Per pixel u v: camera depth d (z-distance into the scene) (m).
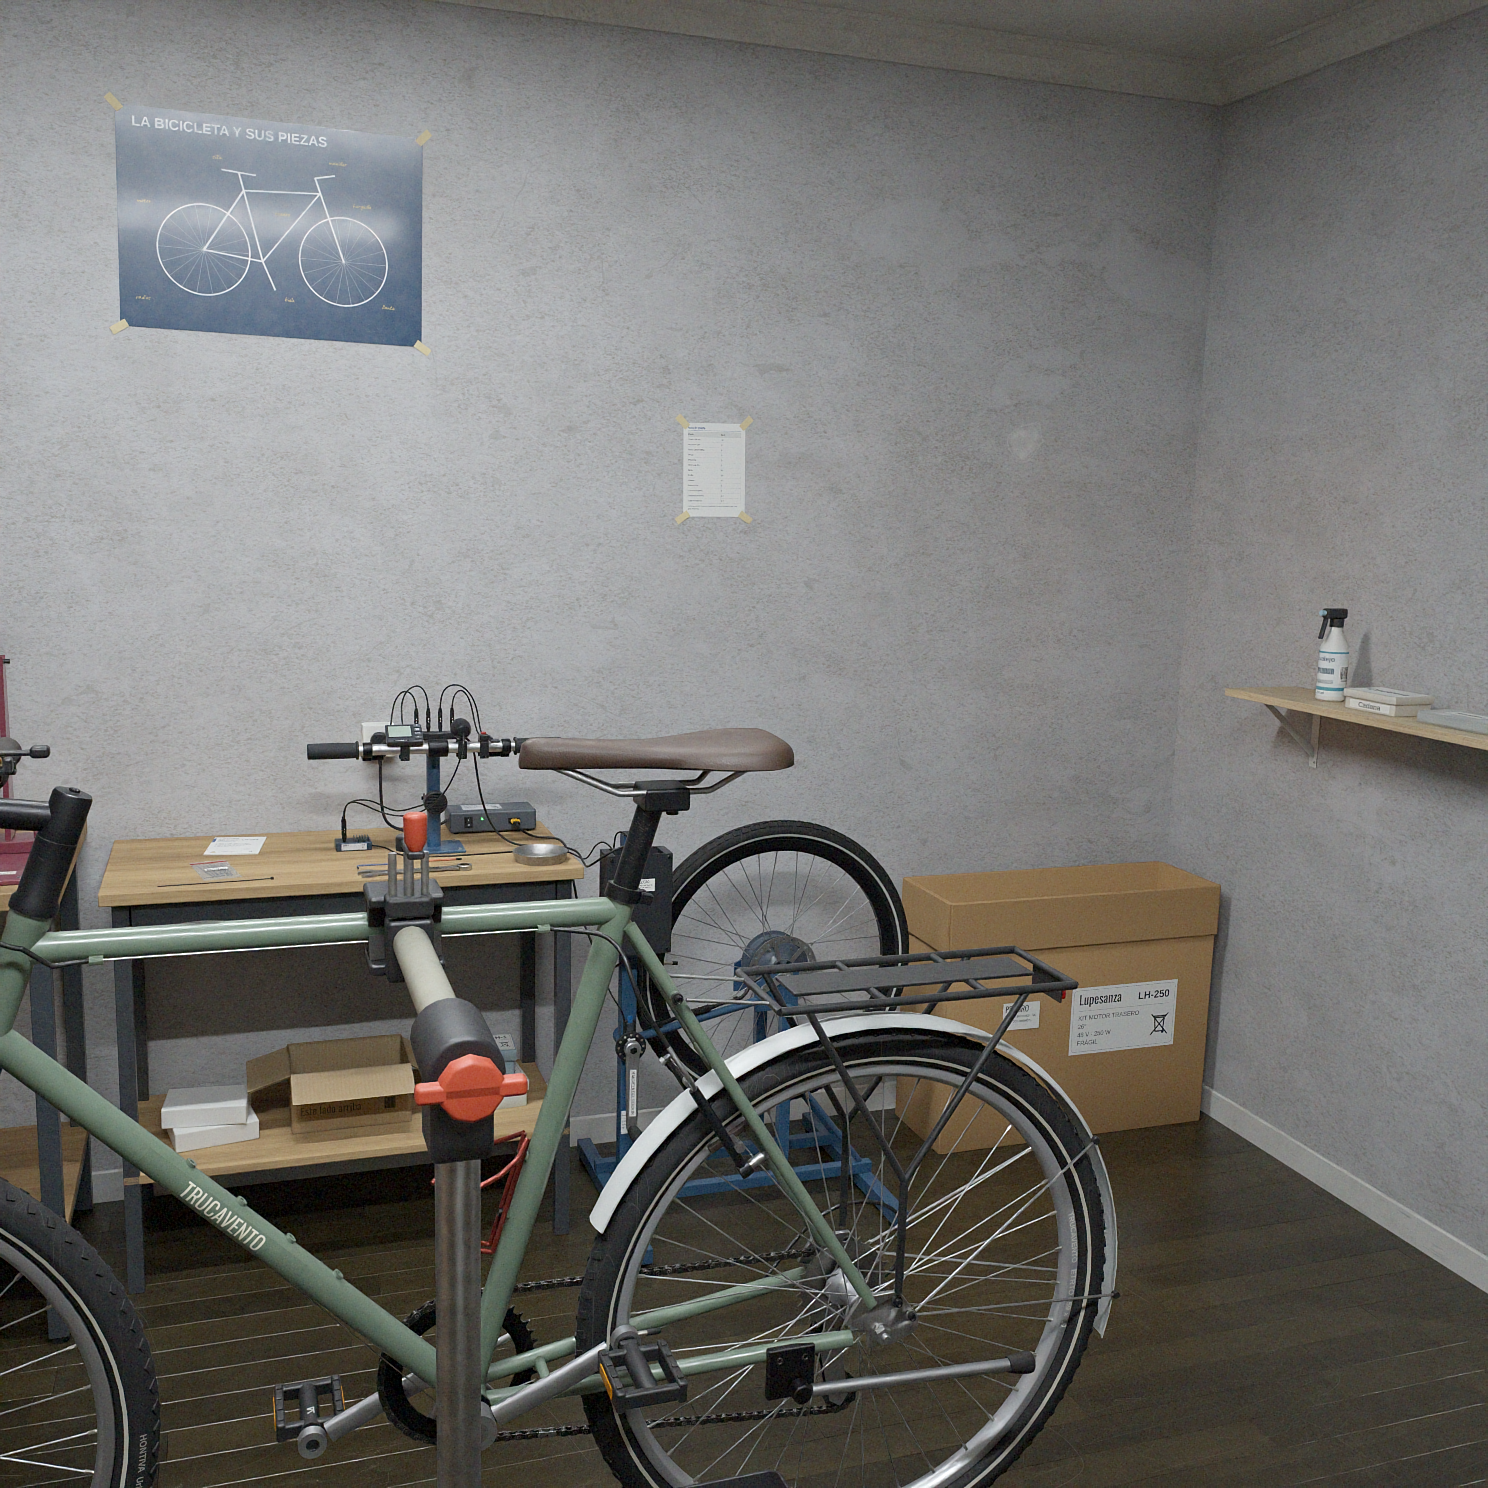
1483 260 2.938
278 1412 1.626
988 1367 1.659
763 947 3.229
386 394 3.145
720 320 3.354
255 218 3.007
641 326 3.298
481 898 2.953
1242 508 3.653
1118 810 3.916
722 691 3.500
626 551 3.370
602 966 1.526
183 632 3.091
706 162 3.286
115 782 3.095
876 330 3.480
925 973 1.666
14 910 1.332
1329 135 3.332
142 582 3.049
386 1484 2.330
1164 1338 2.799
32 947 1.345
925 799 3.723
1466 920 3.026
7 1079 3.120
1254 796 3.641
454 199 3.127
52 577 2.993
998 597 3.698
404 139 3.074
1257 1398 2.617
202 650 3.108
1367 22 3.167
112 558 3.024
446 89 3.086
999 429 3.624
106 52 2.874
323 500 3.139
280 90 2.985
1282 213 3.486
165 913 2.760
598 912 1.515
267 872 2.878
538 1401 1.518
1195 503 3.829
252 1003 3.261
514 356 3.219
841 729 3.616
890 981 1.635
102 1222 3.130
